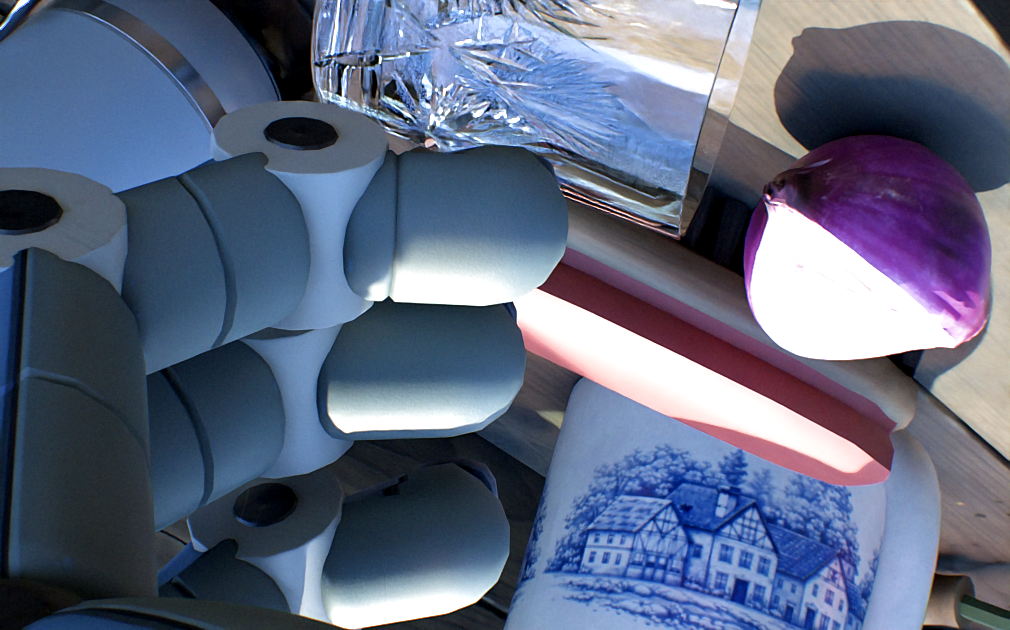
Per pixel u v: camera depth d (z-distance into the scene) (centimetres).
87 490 15.0
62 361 16.6
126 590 14.5
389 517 25.2
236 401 23.1
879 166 44.7
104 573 14.3
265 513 25.2
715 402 52.3
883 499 66.6
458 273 22.1
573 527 65.4
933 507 58.6
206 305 20.3
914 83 45.3
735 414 52.8
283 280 21.1
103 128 44.6
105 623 12.5
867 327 48.5
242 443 23.2
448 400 24.3
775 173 51.6
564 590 63.9
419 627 79.4
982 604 76.8
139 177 45.1
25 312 17.2
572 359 52.5
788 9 43.9
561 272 49.9
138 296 19.6
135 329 18.7
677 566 62.2
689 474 63.8
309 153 21.7
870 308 48.1
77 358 16.8
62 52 45.4
